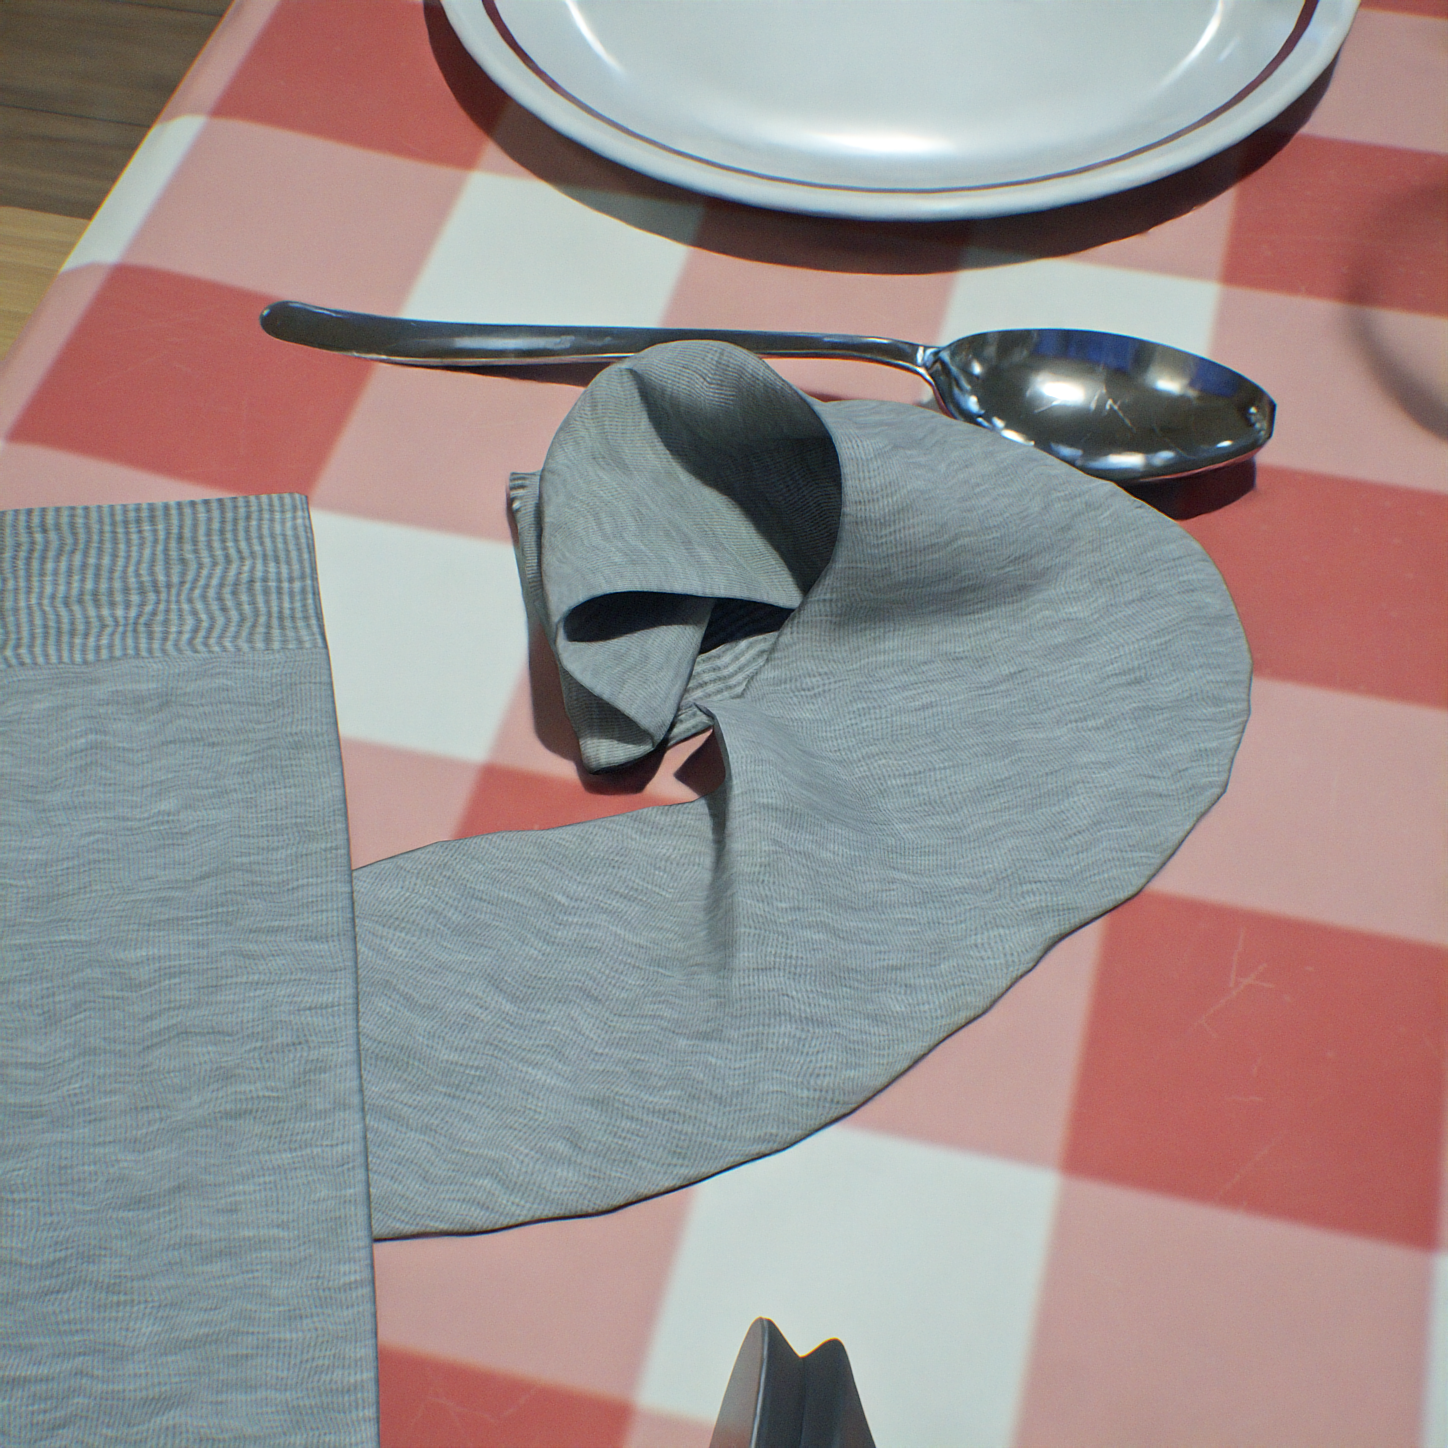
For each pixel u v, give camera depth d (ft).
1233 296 1.541
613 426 1.378
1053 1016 1.198
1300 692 1.330
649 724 1.259
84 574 1.375
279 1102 1.148
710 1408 1.070
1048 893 1.235
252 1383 1.070
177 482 1.436
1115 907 1.239
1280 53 1.631
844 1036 1.173
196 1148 1.140
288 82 1.676
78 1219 1.121
